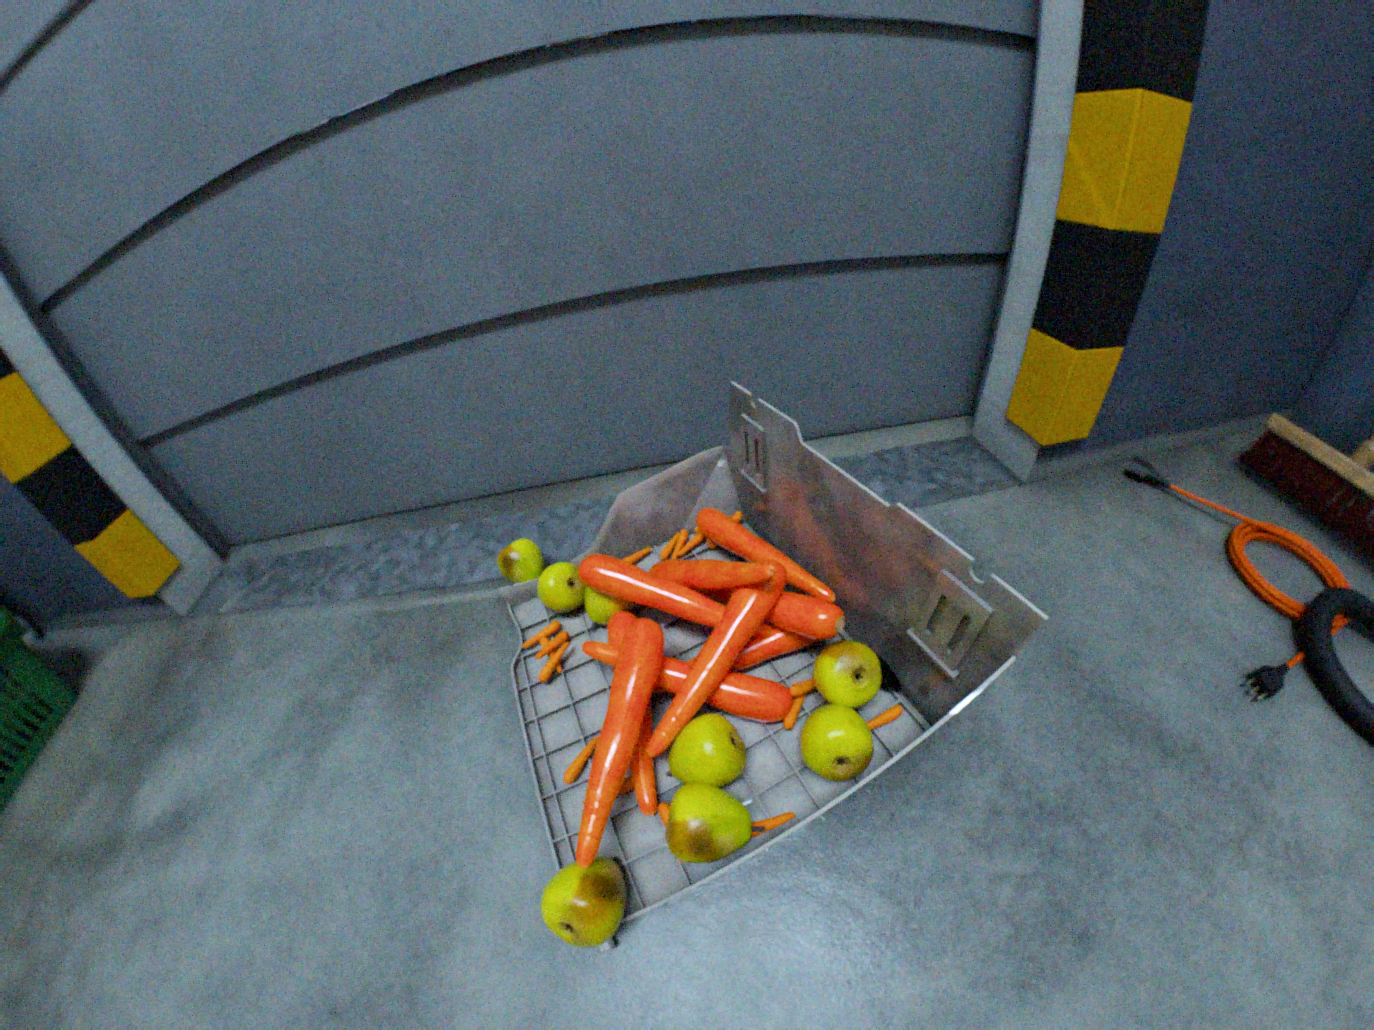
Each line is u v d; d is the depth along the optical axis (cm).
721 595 46.0
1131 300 39.1
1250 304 40.4
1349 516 32.7
